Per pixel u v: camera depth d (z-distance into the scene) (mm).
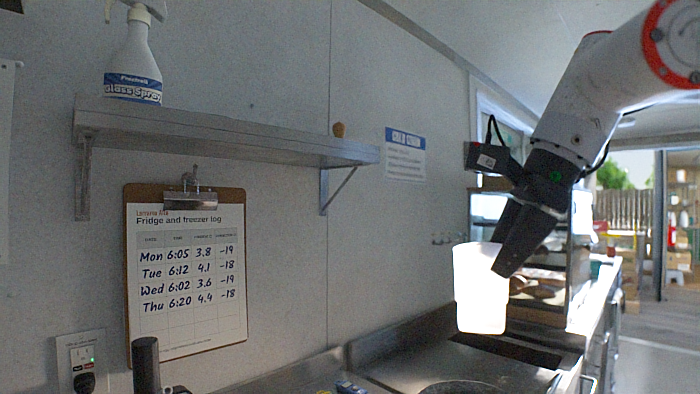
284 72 739
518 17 1086
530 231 313
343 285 876
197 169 604
